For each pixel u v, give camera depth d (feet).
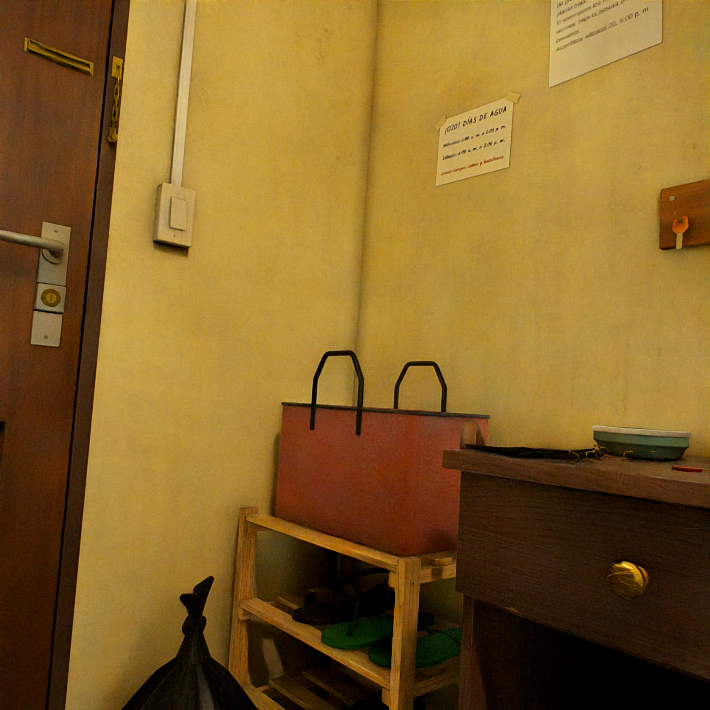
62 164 3.814
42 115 3.747
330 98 5.144
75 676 3.818
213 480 4.423
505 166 4.257
